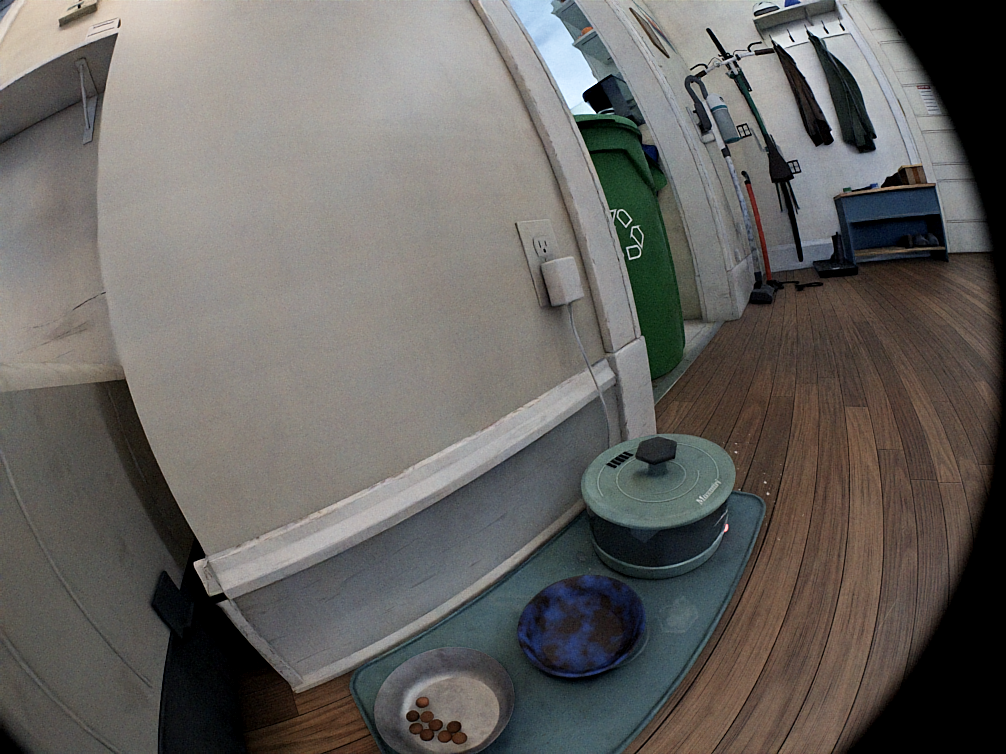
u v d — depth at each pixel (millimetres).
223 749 116
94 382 232
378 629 288
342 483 291
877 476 154
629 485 330
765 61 925
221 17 204
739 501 298
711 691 117
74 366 212
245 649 295
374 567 290
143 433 323
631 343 493
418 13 334
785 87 919
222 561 226
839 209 932
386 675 249
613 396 480
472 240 366
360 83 297
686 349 918
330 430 288
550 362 423
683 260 1188
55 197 290
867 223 806
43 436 127
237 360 250
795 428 348
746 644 137
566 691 185
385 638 291
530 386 405
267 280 262
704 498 250
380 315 313
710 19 1050
